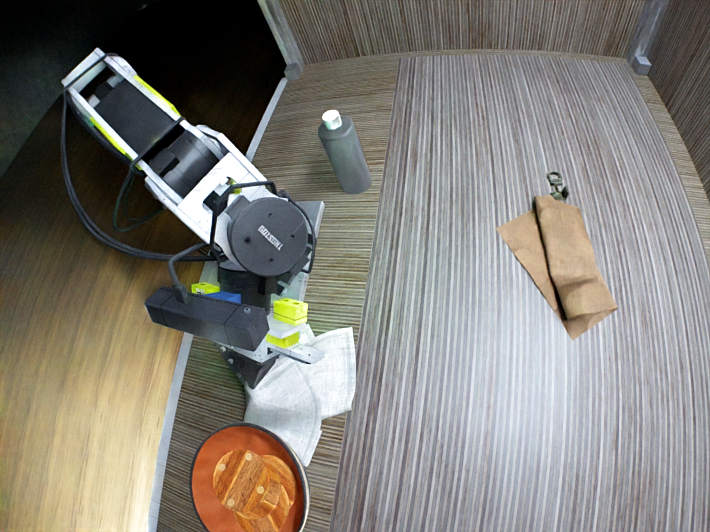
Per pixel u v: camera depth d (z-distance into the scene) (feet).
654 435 1.170
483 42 2.494
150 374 4.675
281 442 1.352
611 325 1.446
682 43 1.516
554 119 2.050
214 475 1.446
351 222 2.066
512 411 1.419
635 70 2.081
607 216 1.679
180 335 4.834
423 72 2.545
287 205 0.809
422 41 2.613
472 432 1.426
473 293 1.703
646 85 2.016
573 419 1.325
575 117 2.020
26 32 11.372
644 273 1.494
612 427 1.253
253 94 7.165
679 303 1.373
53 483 4.212
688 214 1.538
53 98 14.222
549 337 1.513
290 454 1.318
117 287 5.663
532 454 1.312
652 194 1.653
